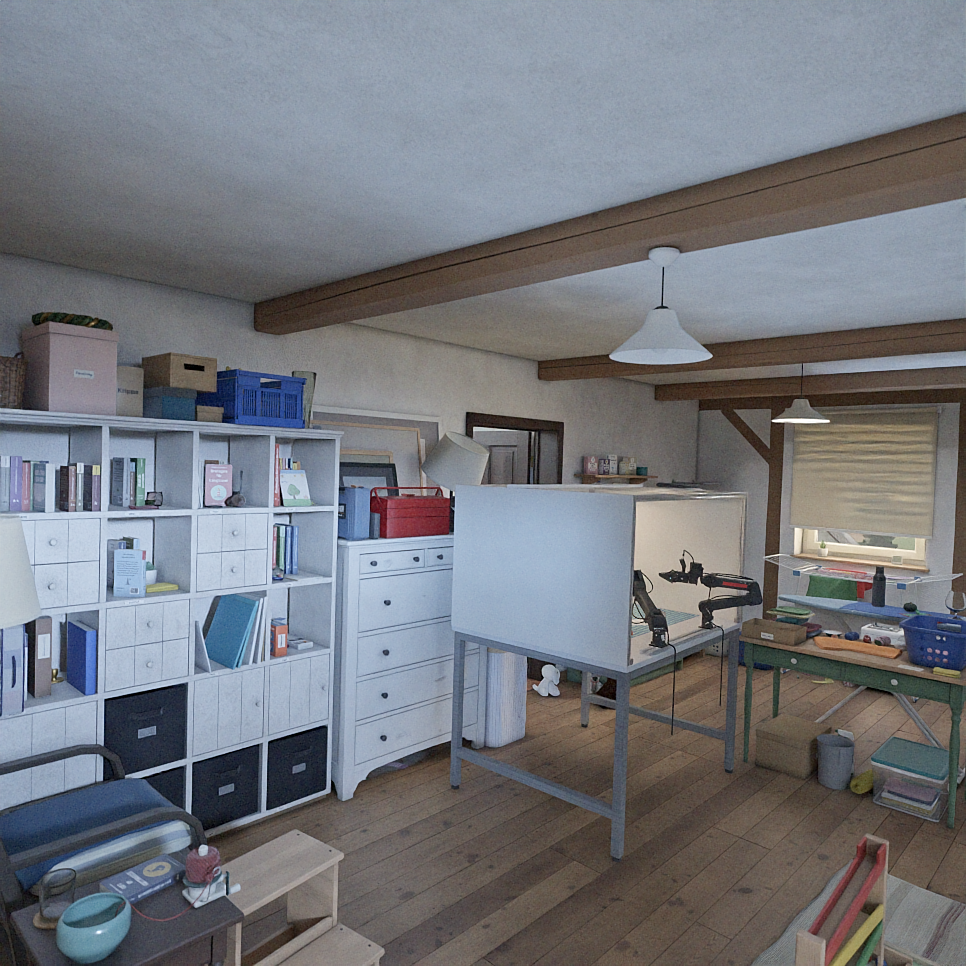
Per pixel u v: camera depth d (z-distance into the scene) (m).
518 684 4.388
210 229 2.451
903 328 3.613
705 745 4.404
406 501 3.757
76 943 1.552
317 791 3.486
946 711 5.195
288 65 1.412
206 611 3.498
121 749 2.818
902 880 2.980
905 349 3.614
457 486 3.663
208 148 1.805
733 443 6.897
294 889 2.343
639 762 4.116
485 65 1.390
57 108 1.620
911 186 1.582
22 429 2.899
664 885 2.905
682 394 6.319
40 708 2.600
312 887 2.291
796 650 3.920
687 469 7.029
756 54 1.325
